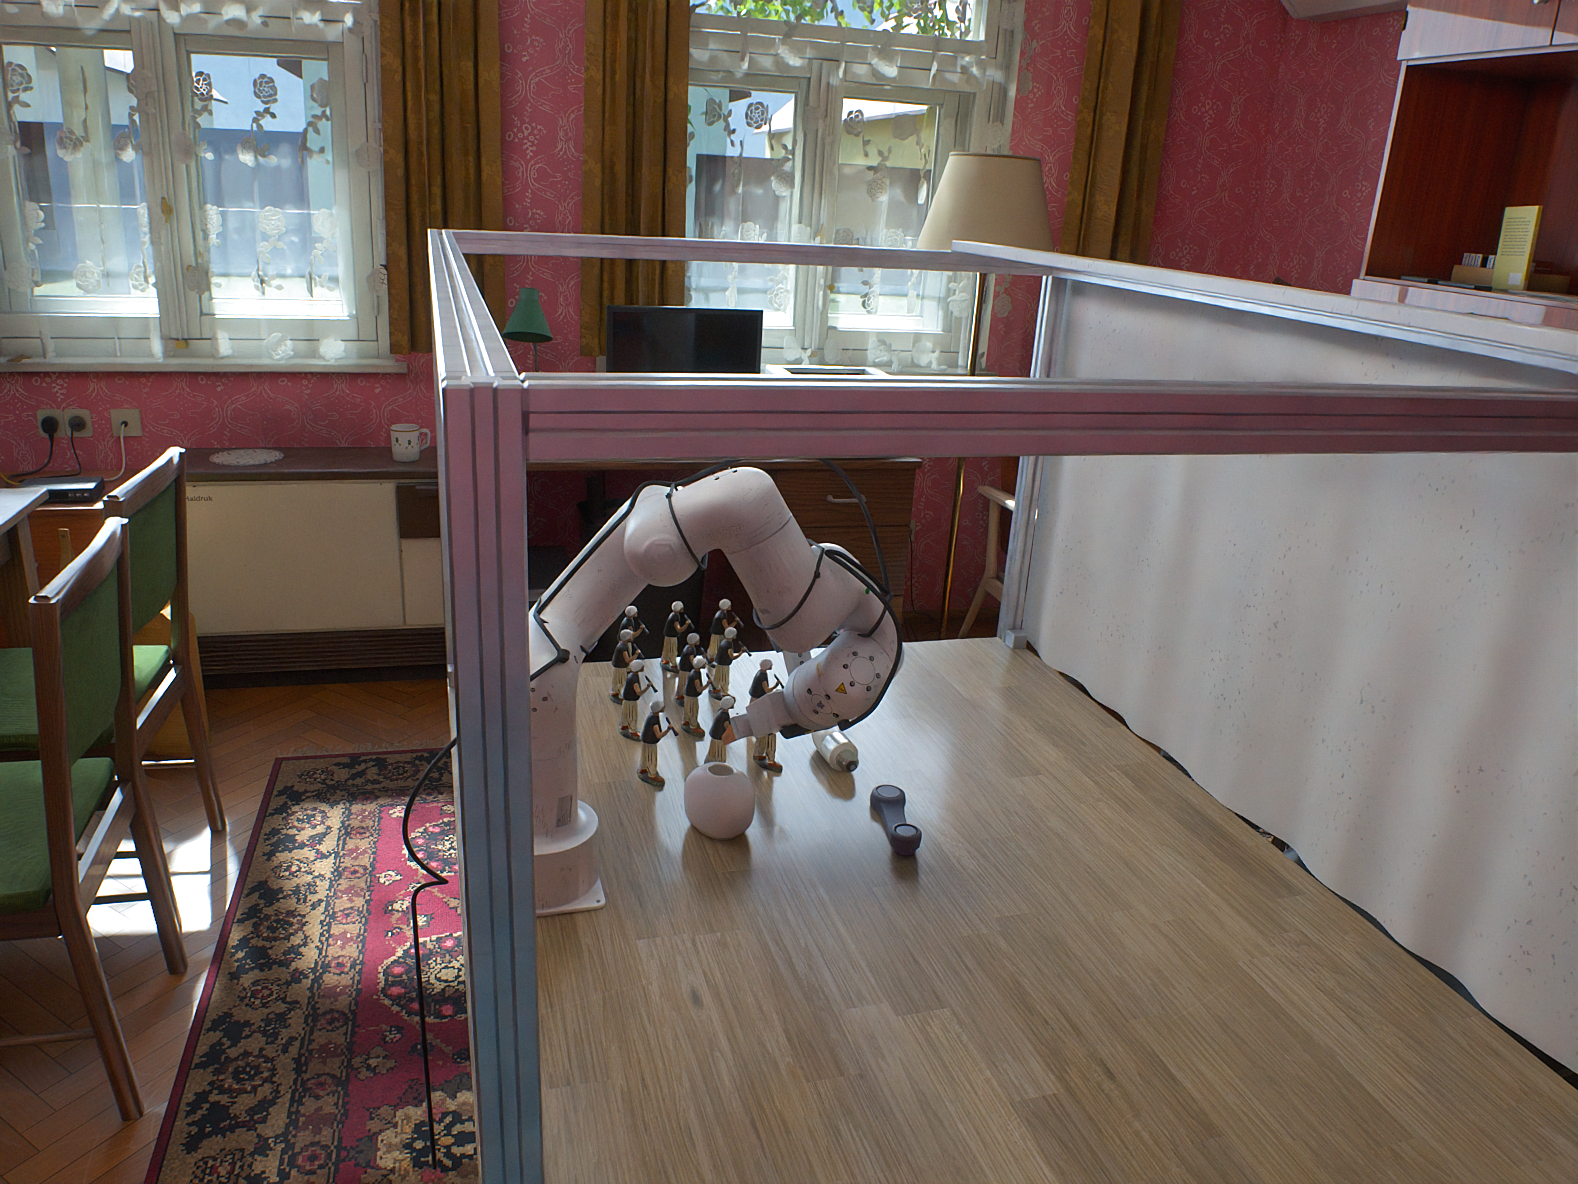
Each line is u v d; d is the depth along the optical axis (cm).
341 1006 202.2
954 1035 105.4
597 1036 102.7
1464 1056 105.4
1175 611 159.7
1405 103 268.3
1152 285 154.8
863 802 145.5
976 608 380.9
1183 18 354.6
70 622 154.6
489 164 302.4
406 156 300.6
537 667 113.0
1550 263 264.7
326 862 244.3
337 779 277.9
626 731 159.2
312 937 220.0
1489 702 110.5
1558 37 223.4
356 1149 172.2
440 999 205.8
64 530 268.5
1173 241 380.5
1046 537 194.0
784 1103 96.3
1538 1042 106.7
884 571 119.6
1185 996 112.3
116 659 178.8
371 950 217.6
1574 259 266.6
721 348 319.0
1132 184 347.5
